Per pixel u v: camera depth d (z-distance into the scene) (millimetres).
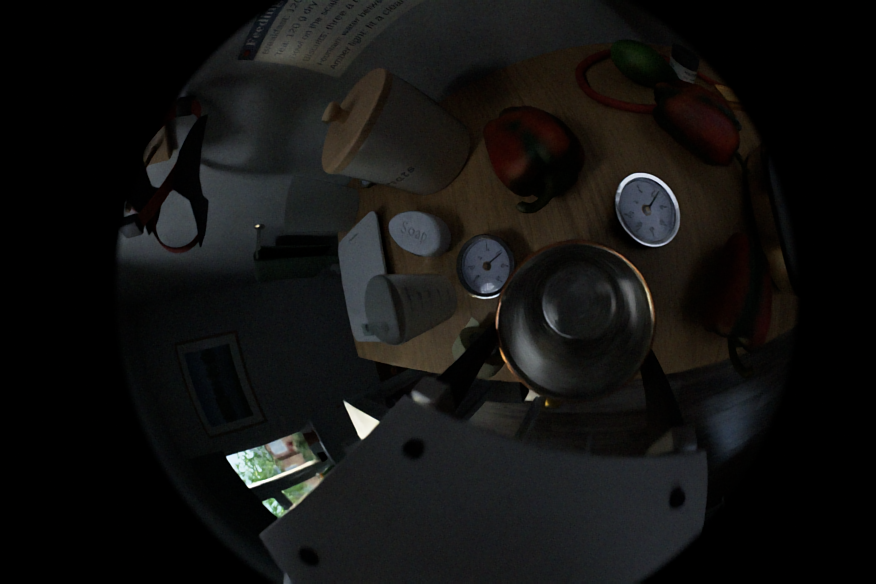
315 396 1201
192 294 493
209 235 263
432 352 278
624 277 113
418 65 144
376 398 539
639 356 73
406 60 131
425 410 59
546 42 94
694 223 81
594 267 148
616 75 73
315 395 1203
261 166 207
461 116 198
